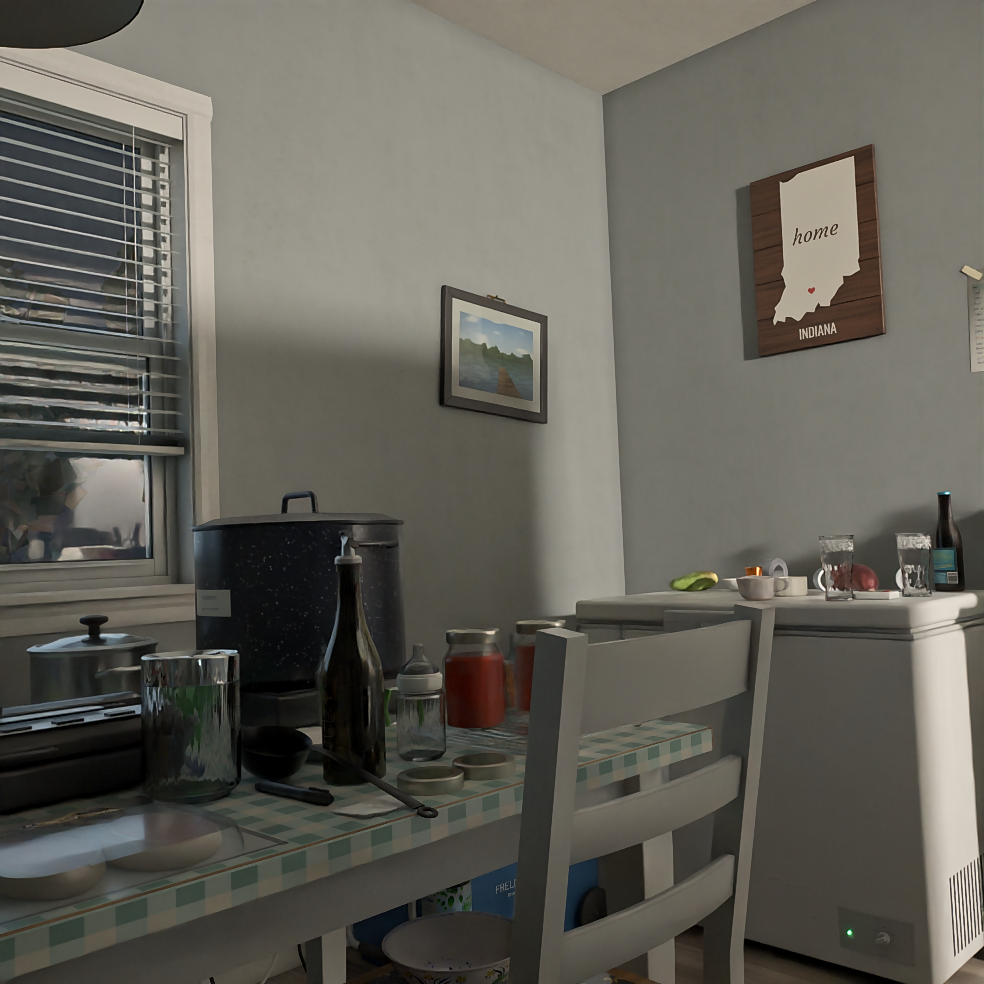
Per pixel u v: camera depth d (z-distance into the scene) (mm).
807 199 2983
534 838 876
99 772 1075
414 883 1048
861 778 2188
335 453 2602
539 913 871
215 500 2325
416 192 2875
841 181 2908
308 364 2559
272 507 2452
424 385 2847
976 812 2303
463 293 2956
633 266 3459
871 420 2854
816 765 2263
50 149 2129
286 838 896
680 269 3321
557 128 3369
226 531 1468
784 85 3060
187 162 2341
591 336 3427
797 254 3004
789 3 3002
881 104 2844
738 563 3153
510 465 3086
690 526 3281
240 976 2290
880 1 2850
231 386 2391
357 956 2448
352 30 2742
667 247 3359
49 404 2091
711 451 3228
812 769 2269
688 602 2513
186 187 2339
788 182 3028
